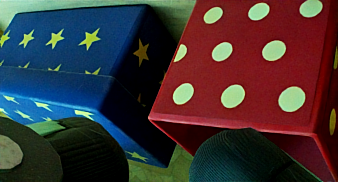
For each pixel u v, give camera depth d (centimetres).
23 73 26.2
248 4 18.6
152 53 25.5
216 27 19.0
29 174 5.5
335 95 15.0
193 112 16.8
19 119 32.8
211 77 17.3
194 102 17.1
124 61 23.1
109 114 21.7
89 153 7.0
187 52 19.1
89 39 25.3
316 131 13.3
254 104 15.3
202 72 17.8
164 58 26.8
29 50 28.2
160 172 36.6
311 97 14.0
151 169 37.2
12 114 32.0
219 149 7.2
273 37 16.6
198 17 20.1
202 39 19.0
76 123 7.8
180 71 18.7
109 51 23.7
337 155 16.0
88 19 26.7
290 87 14.7
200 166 7.3
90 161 6.9
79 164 6.6
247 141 7.2
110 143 7.7
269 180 6.6
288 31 16.3
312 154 21.2
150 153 25.7
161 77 26.7
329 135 14.5
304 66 14.9
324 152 14.4
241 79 16.3
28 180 5.3
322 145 13.9
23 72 26.2
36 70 25.6
